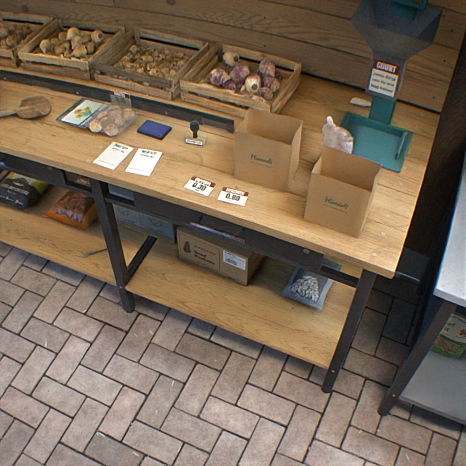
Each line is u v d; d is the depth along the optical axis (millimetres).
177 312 2294
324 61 1672
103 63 1854
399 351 2112
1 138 1705
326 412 2006
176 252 2207
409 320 2185
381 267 1316
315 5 1521
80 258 2230
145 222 2213
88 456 1993
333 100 1684
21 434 2053
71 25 1974
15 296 2405
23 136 1698
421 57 1483
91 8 1921
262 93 1650
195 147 1596
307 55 1685
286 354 2150
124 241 2259
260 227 1424
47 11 2023
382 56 1277
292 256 1525
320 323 1981
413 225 2067
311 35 1615
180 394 2096
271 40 1703
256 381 2098
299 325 1983
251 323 2004
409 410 1977
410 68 1533
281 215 1427
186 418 2041
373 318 2203
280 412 2022
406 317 2194
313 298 1993
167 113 1676
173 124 1663
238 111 1639
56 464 1980
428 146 1543
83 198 2303
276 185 1465
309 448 1944
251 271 2057
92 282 2411
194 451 1970
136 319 2299
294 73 1643
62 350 2239
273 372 2113
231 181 1508
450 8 1310
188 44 1817
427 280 2146
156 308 2312
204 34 1806
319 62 1685
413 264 2232
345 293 2041
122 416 2065
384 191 1452
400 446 1911
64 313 2335
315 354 1915
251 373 2120
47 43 1857
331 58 1650
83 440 2023
